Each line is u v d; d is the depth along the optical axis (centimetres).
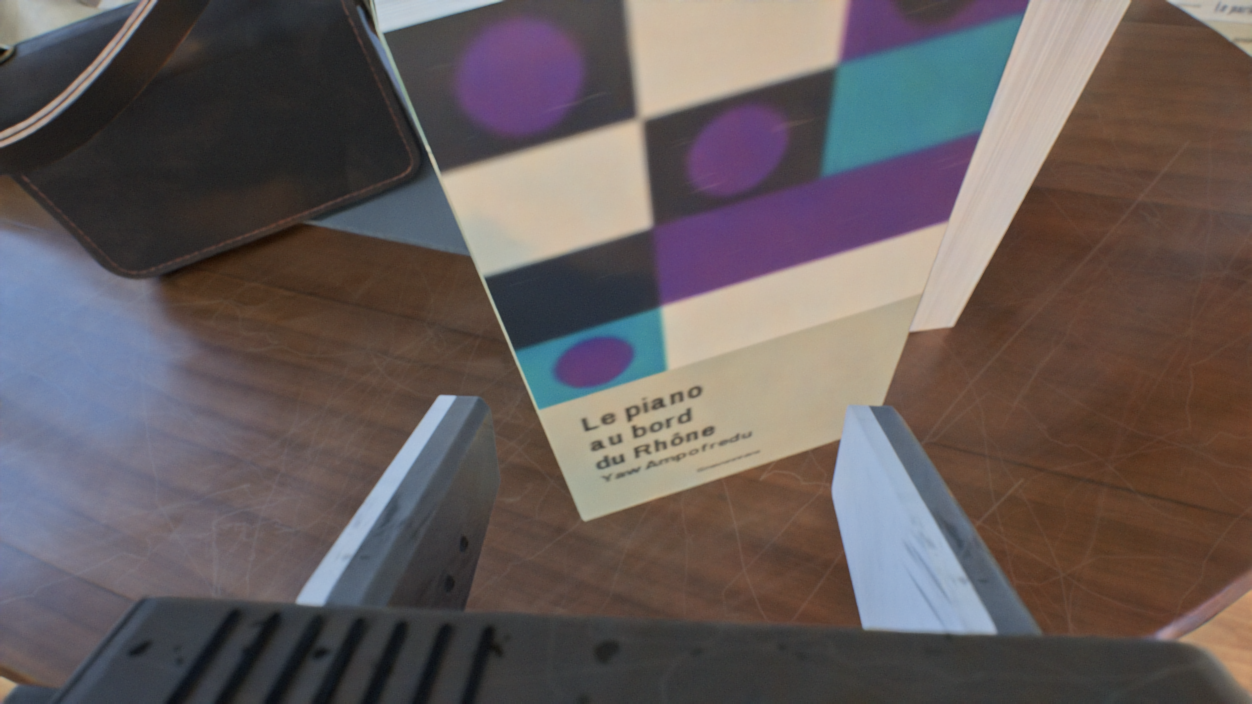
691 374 19.8
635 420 20.9
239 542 26.6
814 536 24.1
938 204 16.8
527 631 5.7
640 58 11.6
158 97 28.7
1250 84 34.4
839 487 12.2
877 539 10.0
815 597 23.0
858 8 12.0
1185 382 25.7
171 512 27.8
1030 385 26.4
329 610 5.9
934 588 7.9
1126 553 22.6
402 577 8.2
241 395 30.7
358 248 35.2
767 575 23.6
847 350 21.1
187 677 5.4
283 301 33.7
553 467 26.9
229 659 5.5
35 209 40.5
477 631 5.7
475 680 5.3
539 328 16.4
